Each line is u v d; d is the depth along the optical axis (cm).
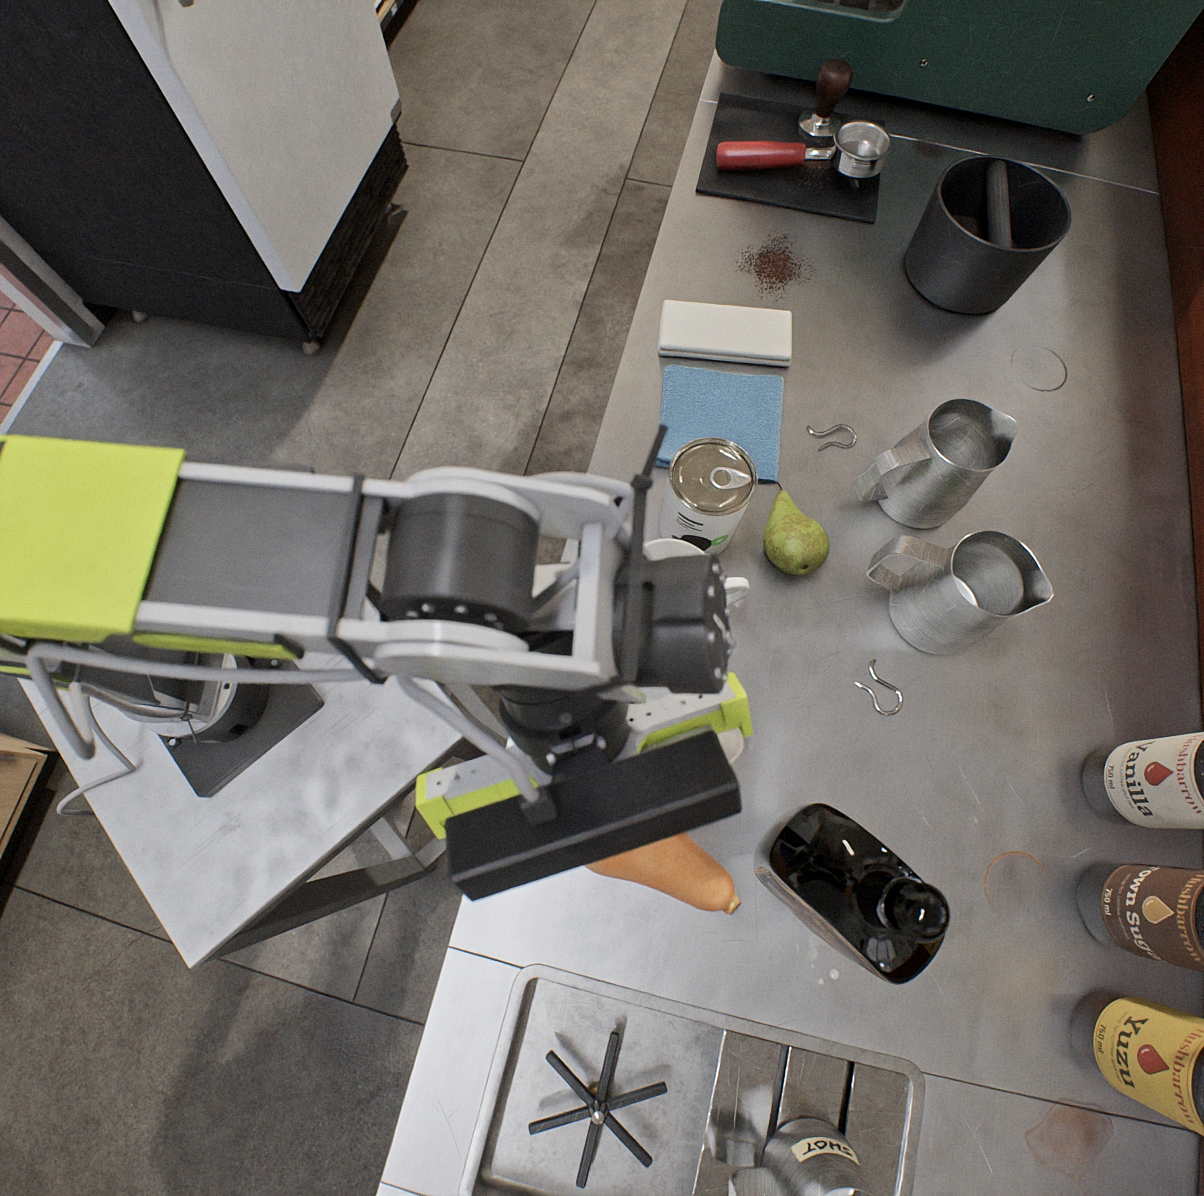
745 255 78.5
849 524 66.7
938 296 74.6
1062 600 63.9
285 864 59.9
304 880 63.2
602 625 25.9
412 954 133.8
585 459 172.3
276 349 184.7
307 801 61.8
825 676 61.5
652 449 24.7
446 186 205.9
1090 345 74.4
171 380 181.5
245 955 133.5
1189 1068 39.8
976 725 59.9
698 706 35.4
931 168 83.9
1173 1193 47.3
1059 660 61.9
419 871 123.2
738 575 64.9
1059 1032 51.4
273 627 21.8
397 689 65.4
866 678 61.4
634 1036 55.1
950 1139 49.0
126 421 177.1
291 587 22.5
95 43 100.2
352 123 154.1
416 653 21.4
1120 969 52.9
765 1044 51.6
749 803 57.7
